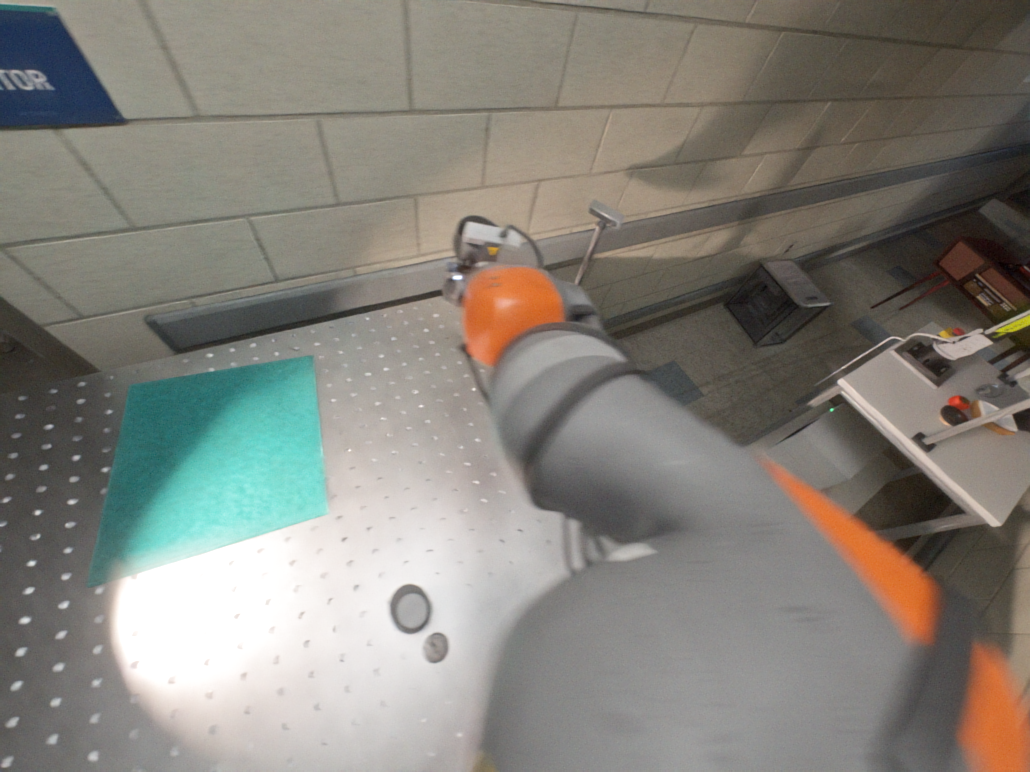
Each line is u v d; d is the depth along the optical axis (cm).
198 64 63.8
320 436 90.7
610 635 13.3
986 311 260.7
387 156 90.3
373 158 89.1
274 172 81.7
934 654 12.7
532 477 26.1
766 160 170.0
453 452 94.7
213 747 60.1
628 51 98.3
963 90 208.6
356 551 78.9
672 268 210.8
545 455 25.0
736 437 225.8
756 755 10.5
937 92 196.1
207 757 59.4
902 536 142.2
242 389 93.8
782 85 136.2
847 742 10.8
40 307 80.7
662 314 259.6
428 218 109.4
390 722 65.3
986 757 11.6
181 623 67.7
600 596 14.8
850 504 186.9
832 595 14.0
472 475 92.3
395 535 81.9
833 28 126.2
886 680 12.0
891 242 411.8
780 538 16.5
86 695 60.9
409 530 82.9
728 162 157.4
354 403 97.5
